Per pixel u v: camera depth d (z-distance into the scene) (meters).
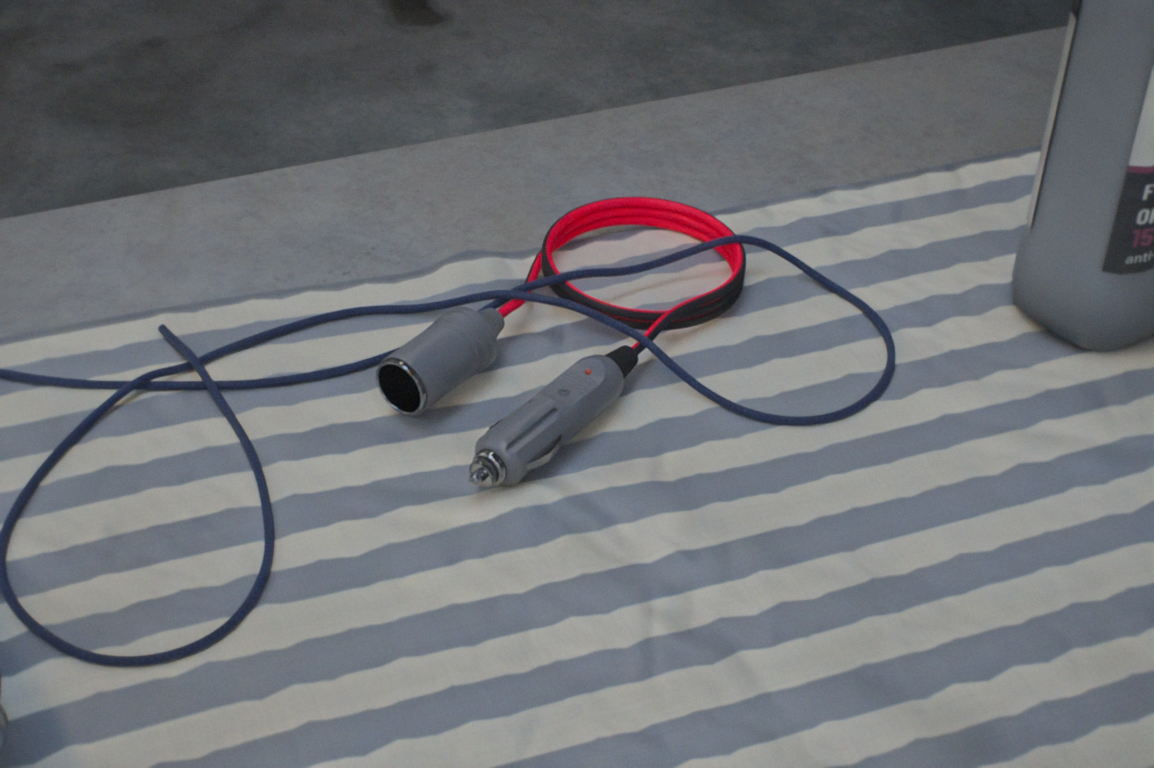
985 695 0.594
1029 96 0.886
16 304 0.739
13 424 0.682
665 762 0.569
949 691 0.595
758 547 0.643
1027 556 0.643
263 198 0.801
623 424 0.691
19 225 0.780
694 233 0.781
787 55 2.672
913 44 2.707
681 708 0.586
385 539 0.641
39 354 0.714
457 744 0.573
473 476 0.645
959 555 0.643
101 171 2.390
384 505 0.654
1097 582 0.634
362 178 0.815
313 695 0.586
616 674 0.596
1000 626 0.617
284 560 0.632
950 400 0.707
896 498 0.664
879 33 2.729
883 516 0.657
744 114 0.866
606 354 0.699
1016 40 0.927
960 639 0.612
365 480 0.664
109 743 0.569
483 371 0.713
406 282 0.756
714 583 0.629
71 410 0.689
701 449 0.681
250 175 0.814
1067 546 0.648
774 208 0.804
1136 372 0.723
